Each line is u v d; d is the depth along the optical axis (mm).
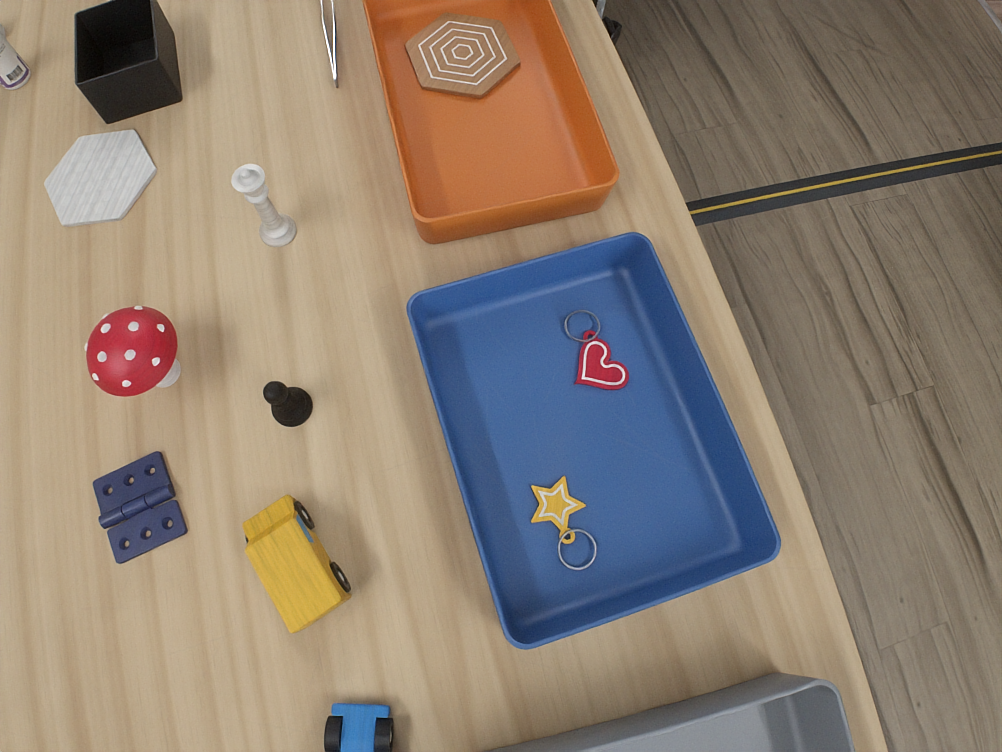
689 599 346
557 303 401
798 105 1567
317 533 358
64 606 343
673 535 354
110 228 425
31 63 479
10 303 406
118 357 331
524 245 419
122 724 323
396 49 471
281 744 321
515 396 381
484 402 380
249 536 338
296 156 442
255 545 321
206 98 461
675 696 329
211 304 405
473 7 486
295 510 344
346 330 399
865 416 1296
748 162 1505
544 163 436
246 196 374
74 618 341
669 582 336
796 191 1469
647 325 395
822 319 1369
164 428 378
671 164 1501
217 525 359
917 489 1243
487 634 340
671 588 321
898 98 1584
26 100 465
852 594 1177
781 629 339
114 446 374
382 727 310
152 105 453
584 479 365
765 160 1508
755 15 1673
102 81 416
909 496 1238
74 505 362
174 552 354
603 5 1490
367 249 418
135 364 332
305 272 412
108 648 336
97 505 363
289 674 333
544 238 420
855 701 325
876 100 1579
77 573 349
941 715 1093
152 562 352
